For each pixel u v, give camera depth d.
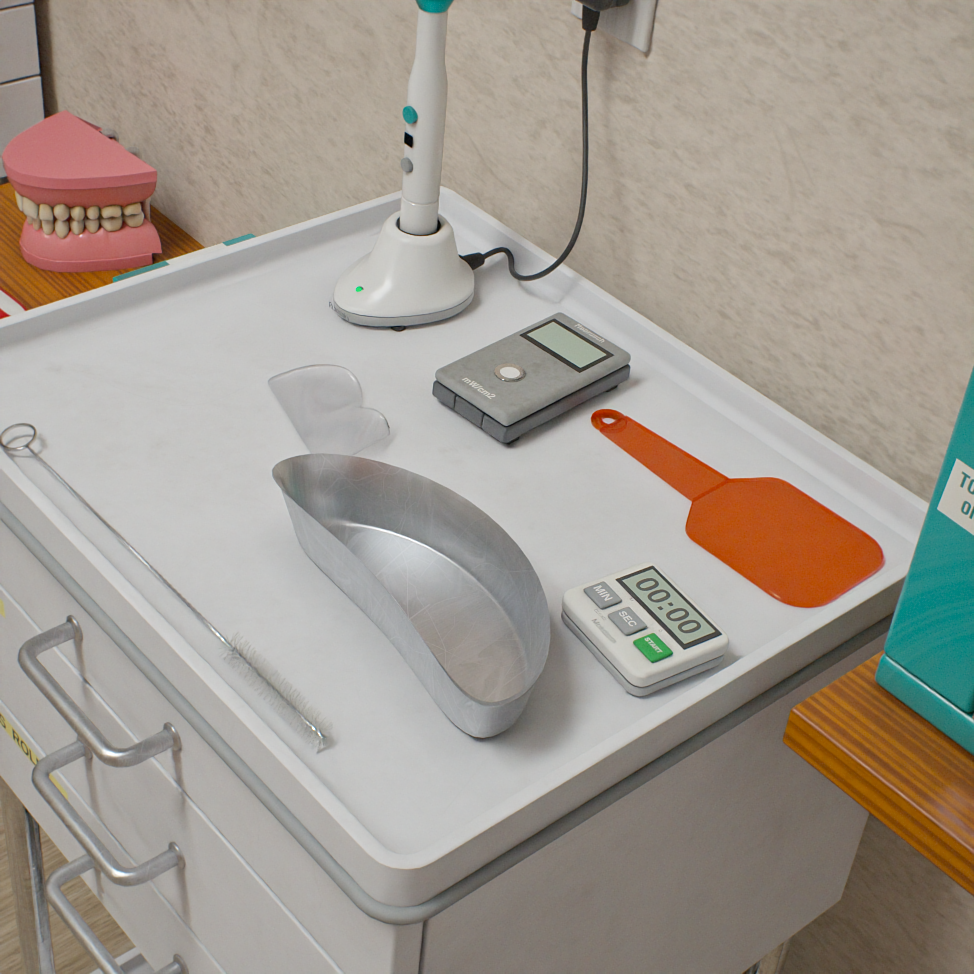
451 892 0.762
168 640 0.834
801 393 1.083
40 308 1.051
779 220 1.045
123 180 1.518
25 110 1.728
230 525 0.936
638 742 0.813
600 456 1.014
